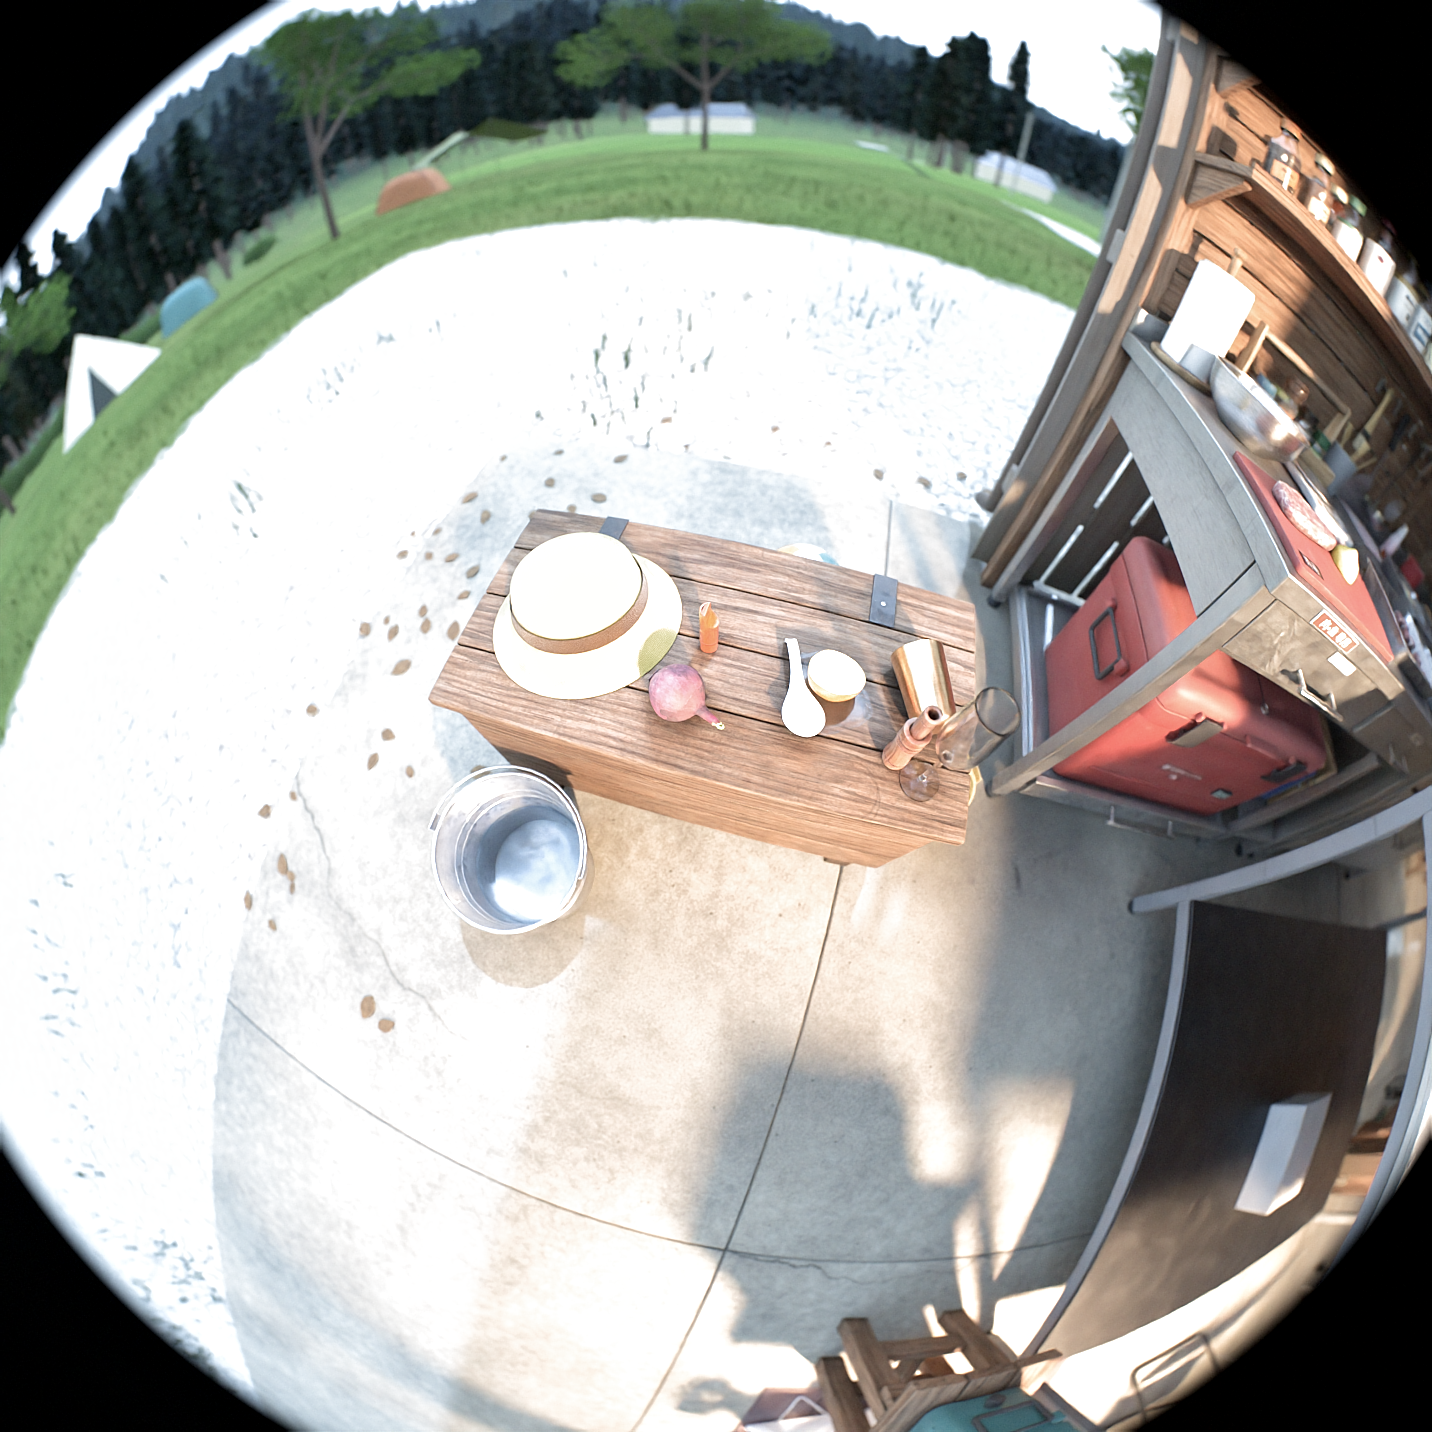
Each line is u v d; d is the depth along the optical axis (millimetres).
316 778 1047
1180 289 416
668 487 1456
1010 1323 422
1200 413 415
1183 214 279
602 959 912
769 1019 865
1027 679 1067
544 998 872
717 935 937
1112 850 990
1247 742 573
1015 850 1002
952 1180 682
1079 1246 518
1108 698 661
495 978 883
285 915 893
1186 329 419
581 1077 805
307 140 26179
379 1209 594
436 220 4697
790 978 901
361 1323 361
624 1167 721
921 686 627
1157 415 528
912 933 934
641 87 37138
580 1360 435
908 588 774
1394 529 367
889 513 1433
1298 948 606
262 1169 561
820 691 646
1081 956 886
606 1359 445
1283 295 255
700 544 803
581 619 619
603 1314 527
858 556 1347
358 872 957
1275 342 311
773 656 719
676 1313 539
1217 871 940
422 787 1050
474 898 816
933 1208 653
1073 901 944
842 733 666
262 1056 722
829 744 659
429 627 1232
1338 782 503
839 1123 765
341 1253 492
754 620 740
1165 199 292
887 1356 363
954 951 913
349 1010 817
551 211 3972
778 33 5468
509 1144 726
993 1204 637
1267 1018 548
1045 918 932
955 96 16700
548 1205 666
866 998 879
